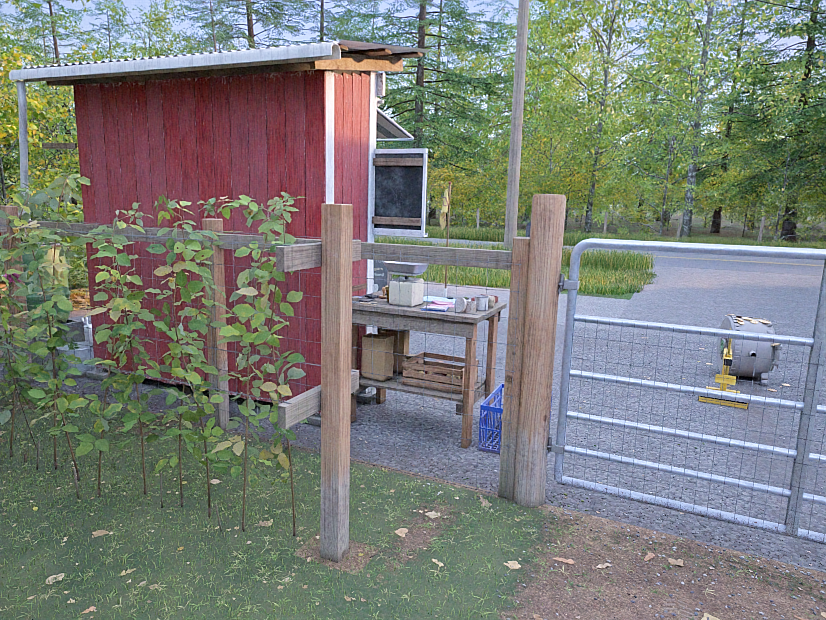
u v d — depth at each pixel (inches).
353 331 146.70
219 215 152.02
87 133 166.93
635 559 96.39
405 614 81.68
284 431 92.23
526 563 94.18
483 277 441.52
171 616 80.28
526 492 110.94
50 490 112.95
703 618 83.20
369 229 159.47
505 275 421.58
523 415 109.26
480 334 257.13
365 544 97.88
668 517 109.79
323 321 86.96
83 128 167.26
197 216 155.11
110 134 163.38
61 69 152.67
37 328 116.06
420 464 128.02
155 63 139.67
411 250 115.71
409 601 84.30
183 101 151.14
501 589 87.70
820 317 89.29
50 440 135.29
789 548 101.51
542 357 106.14
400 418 154.69
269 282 148.97
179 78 164.79
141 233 145.25
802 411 93.68
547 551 97.24
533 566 93.31
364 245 119.92
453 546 97.91
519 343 108.75
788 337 91.84
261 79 140.43
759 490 96.69
